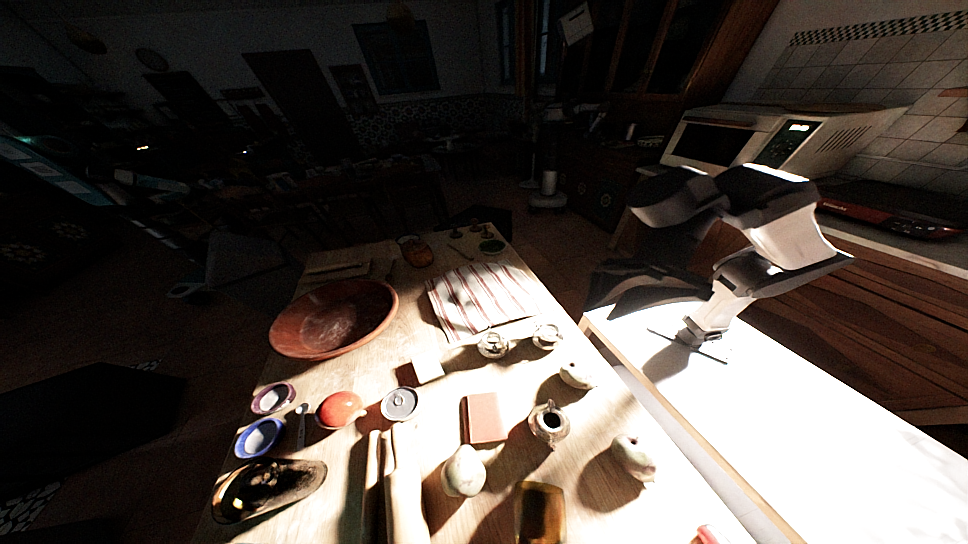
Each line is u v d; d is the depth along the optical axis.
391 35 4.133
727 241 1.284
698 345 0.657
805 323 1.106
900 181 1.079
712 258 1.388
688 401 0.566
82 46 2.743
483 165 4.587
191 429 1.244
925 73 0.949
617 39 1.731
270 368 0.649
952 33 0.881
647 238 0.307
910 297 0.818
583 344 0.635
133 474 1.109
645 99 1.699
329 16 3.774
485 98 5.166
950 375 0.805
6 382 1.554
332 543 0.389
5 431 0.936
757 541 0.683
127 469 1.126
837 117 0.901
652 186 0.262
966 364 0.768
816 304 1.044
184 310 1.973
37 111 2.823
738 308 0.488
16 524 1.001
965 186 0.955
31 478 1.042
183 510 0.997
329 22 3.821
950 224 0.744
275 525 0.410
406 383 0.588
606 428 0.484
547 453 0.459
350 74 4.453
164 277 2.381
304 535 0.398
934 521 0.399
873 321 0.913
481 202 3.236
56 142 1.301
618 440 0.428
